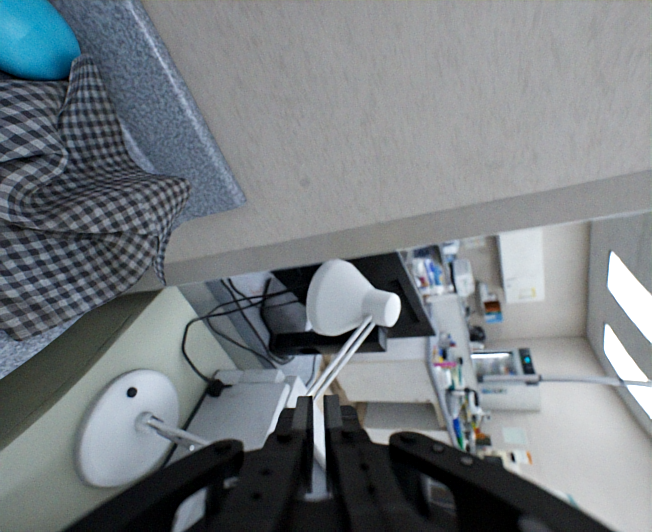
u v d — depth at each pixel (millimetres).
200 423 670
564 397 5092
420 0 307
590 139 340
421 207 423
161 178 385
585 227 4664
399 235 454
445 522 99
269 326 907
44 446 491
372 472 81
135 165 424
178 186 393
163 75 379
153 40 365
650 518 4149
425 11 310
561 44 305
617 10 294
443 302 2839
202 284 813
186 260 580
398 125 373
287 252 517
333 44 342
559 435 4747
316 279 562
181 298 726
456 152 376
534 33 304
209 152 424
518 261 4839
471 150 371
